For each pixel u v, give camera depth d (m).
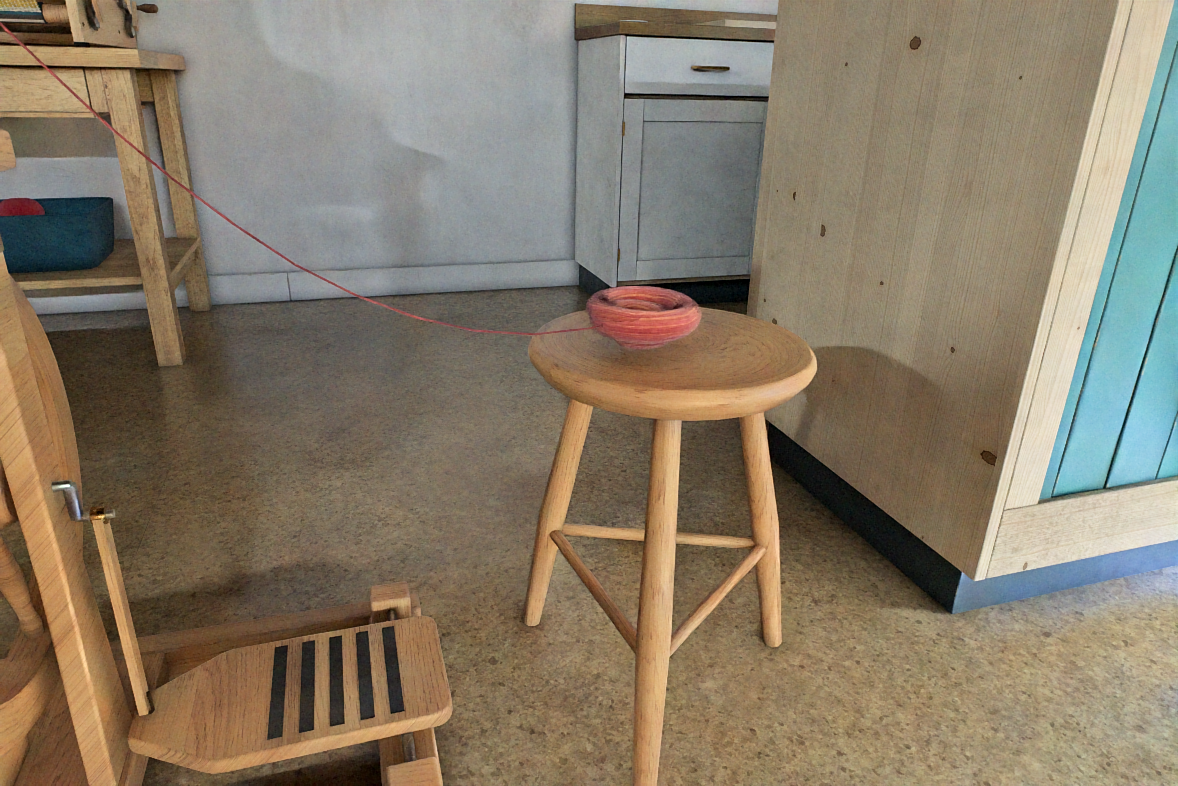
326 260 2.689
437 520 1.374
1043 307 0.921
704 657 1.061
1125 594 1.215
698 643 1.087
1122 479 1.105
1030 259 0.931
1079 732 0.949
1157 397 1.062
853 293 1.264
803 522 1.397
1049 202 0.899
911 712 0.974
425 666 0.865
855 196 1.236
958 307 1.049
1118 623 1.148
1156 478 1.130
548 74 2.685
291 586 1.186
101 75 1.794
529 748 0.908
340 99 2.518
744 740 0.927
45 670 0.733
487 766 0.883
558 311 2.645
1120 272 0.957
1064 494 1.080
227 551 1.269
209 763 0.741
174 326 2.032
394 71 2.536
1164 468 1.126
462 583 1.204
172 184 2.387
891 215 1.160
